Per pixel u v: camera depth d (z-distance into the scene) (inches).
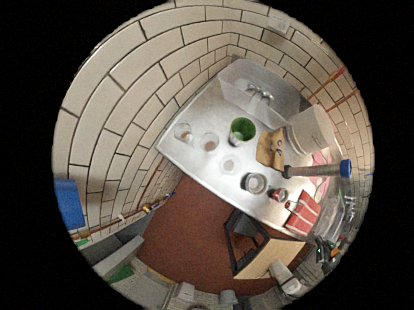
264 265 12.99
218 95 16.19
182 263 42.01
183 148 15.03
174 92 12.70
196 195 48.35
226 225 41.44
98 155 6.19
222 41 9.80
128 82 5.45
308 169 8.85
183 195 48.36
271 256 13.38
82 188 3.98
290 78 11.51
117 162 9.84
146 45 3.47
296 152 14.54
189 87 14.73
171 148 15.05
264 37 6.33
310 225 12.38
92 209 5.70
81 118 2.33
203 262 42.43
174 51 6.68
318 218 12.91
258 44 8.67
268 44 7.48
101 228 6.49
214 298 27.24
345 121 5.72
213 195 48.30
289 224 12.36
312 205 13.15
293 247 13.29
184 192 48.55
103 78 2.50
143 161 15.86
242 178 14.41
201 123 15.49
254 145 15.00
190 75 12.56
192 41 6.79
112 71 2.88
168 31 3.37
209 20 3.90
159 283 30.22
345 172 2.97
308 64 5.55
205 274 40.35
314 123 8.61
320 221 12.63
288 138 14.89
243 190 14.20
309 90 10.14
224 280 38.81
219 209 47.37
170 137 15.27
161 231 45.47
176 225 46.19
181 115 15.74
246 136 13.81
